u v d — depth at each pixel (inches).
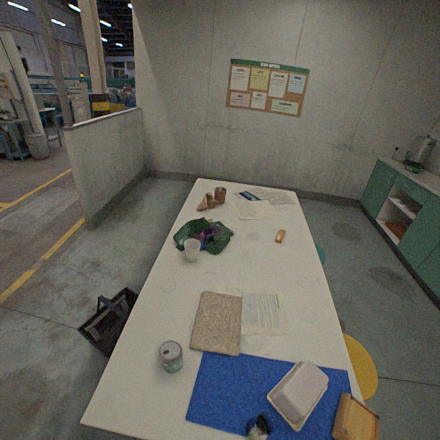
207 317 29.36
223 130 115.89
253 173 127.63
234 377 23.15
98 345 48.11
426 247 72.61
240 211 54.89
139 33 91.88
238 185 67.79
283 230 48.44
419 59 83.25
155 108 112.87
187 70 100.16
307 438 18.40
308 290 35.41
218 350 25.19
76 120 257.51
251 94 103.27
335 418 19.37
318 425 19.28
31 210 95.85
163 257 39.27
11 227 83.56
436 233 69.24
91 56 160.64
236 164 125.93
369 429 18.08
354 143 108.74
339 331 28.92
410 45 81.15
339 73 91.30
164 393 21.09
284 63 92.89
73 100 242.68
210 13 84.70
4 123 134.20
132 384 21.41
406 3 74.47
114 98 290.74
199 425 18.90
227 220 51.09
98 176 87.14
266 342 27.36
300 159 118.91
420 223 76.83
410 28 78.26
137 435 17.74
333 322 30.22
